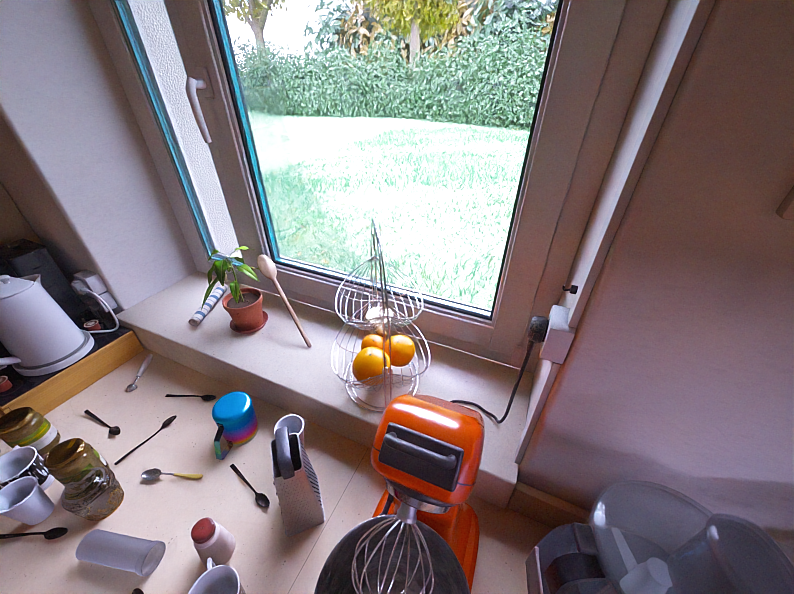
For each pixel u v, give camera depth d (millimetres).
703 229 352
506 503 728
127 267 1114
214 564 620
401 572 606
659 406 482
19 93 813
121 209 1058
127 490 781
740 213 333
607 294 428
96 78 931
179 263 1273
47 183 895
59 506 755
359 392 857
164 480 798
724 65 287
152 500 763
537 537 704
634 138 445
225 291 1224
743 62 282
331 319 1097
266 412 949
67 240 1017
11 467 773
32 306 880
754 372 405
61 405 971
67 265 1120
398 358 831
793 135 292
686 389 452
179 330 1053
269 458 840
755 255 346
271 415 941
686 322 407
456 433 393
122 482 796
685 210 350
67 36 863
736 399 431
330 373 909
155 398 989
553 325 495
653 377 462
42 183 893
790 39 267
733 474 490
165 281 1242
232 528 717
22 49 802
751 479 483
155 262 1192
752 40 275
